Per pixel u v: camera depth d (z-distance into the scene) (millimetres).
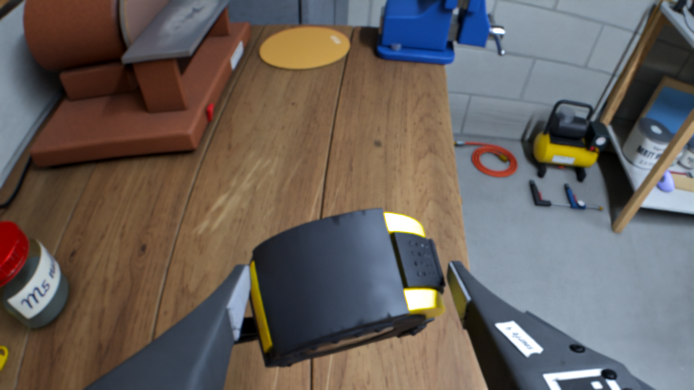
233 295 109
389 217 134
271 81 502
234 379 329
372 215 128
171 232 363
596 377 108
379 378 374
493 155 1871
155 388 72
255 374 337
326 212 434
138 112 366
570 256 1726
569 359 113
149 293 329
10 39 248
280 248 119
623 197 2012
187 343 86
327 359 366
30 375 249
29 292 234
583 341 1558
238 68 496
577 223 1827
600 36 1522
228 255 375
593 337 1580
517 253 1649
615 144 1871
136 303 320
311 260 119
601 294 1685
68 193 331
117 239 336
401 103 551
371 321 123
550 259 1686
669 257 1917
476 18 578
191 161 406
